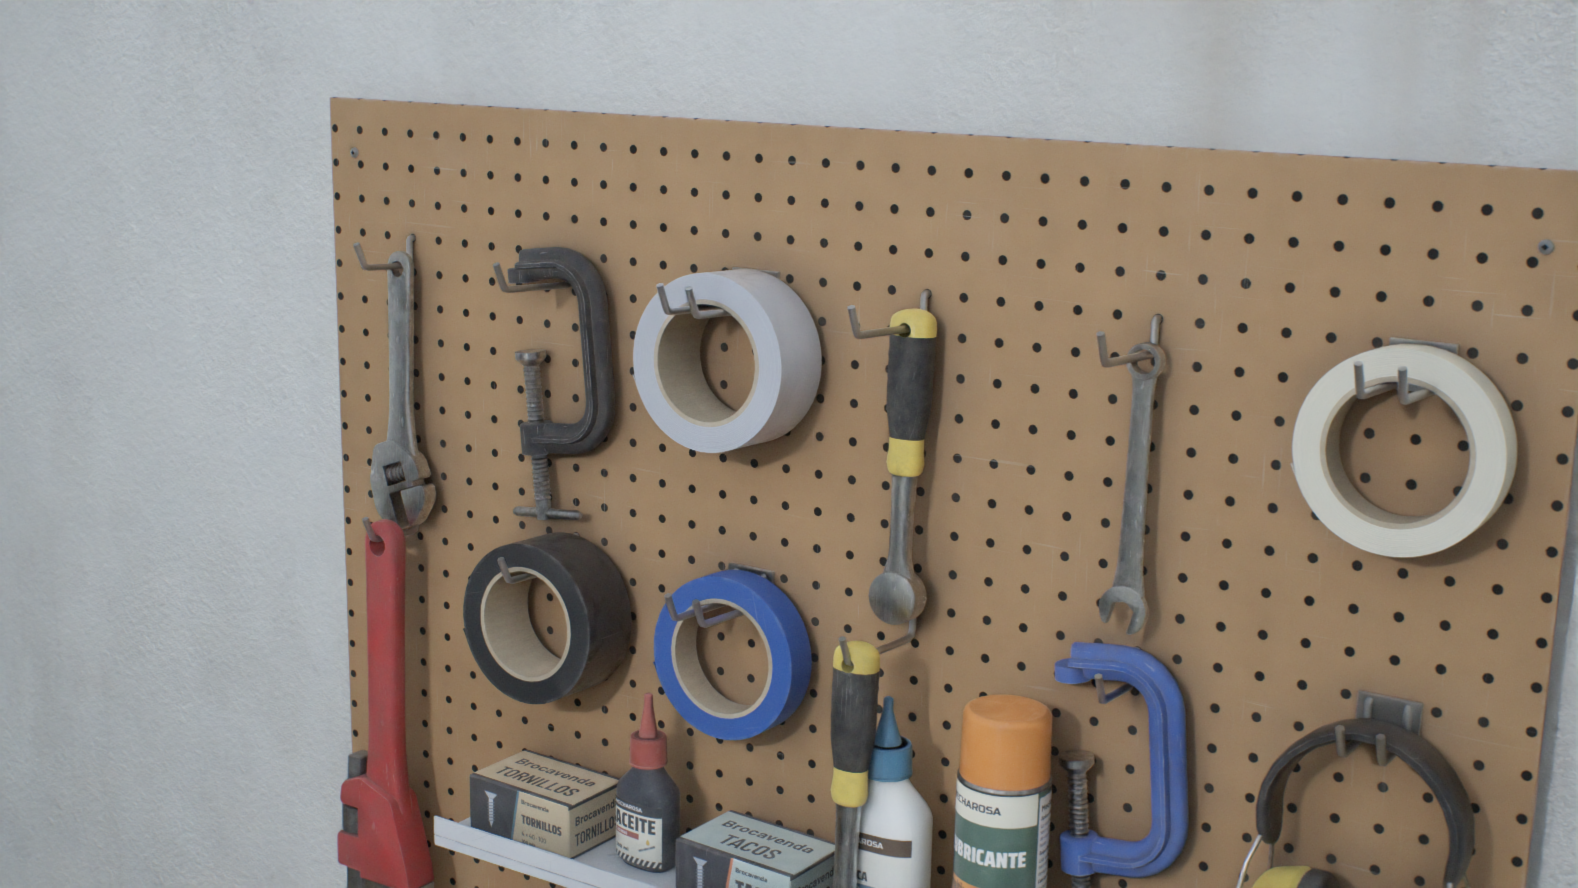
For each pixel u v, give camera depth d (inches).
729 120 49.86
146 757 69.35
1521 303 40.07
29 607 71.51
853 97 48.81
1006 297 46.46
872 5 48.05
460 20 55.29
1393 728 42.10
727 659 53.05
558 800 53.41
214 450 64.36
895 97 48.17
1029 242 45.87
